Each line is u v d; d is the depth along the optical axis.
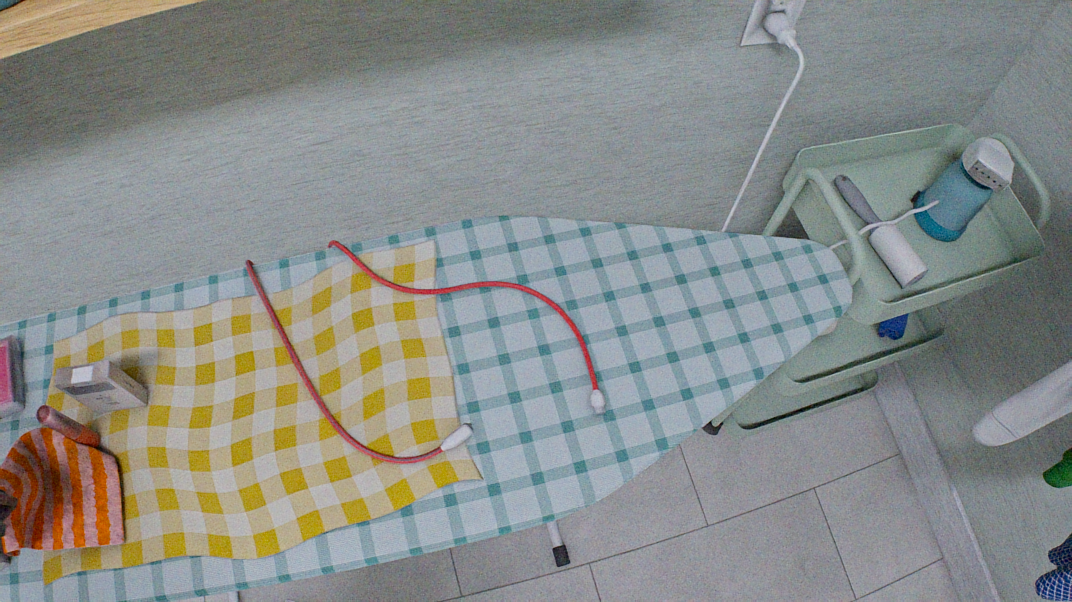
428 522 0.645
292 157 0.806
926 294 0.910
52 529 0.589
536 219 0.827
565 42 0.763
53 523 0.592
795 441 1.605
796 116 1.014
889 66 0.953
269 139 0.767
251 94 0.699
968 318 1.295
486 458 0.680
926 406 1.482
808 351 1.300
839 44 0.880
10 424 0.665
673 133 0.975
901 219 0.966
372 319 0.753
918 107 1.080
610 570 1.446
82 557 0.600
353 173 0.866
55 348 0.715
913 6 0.839
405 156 0.866
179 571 0.604
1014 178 1.096
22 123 0.619
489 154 0.909
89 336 0.726
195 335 0.734
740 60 0.865
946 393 1.402
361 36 0.676
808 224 1.027
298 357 0.726
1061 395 0.587
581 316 0.763
